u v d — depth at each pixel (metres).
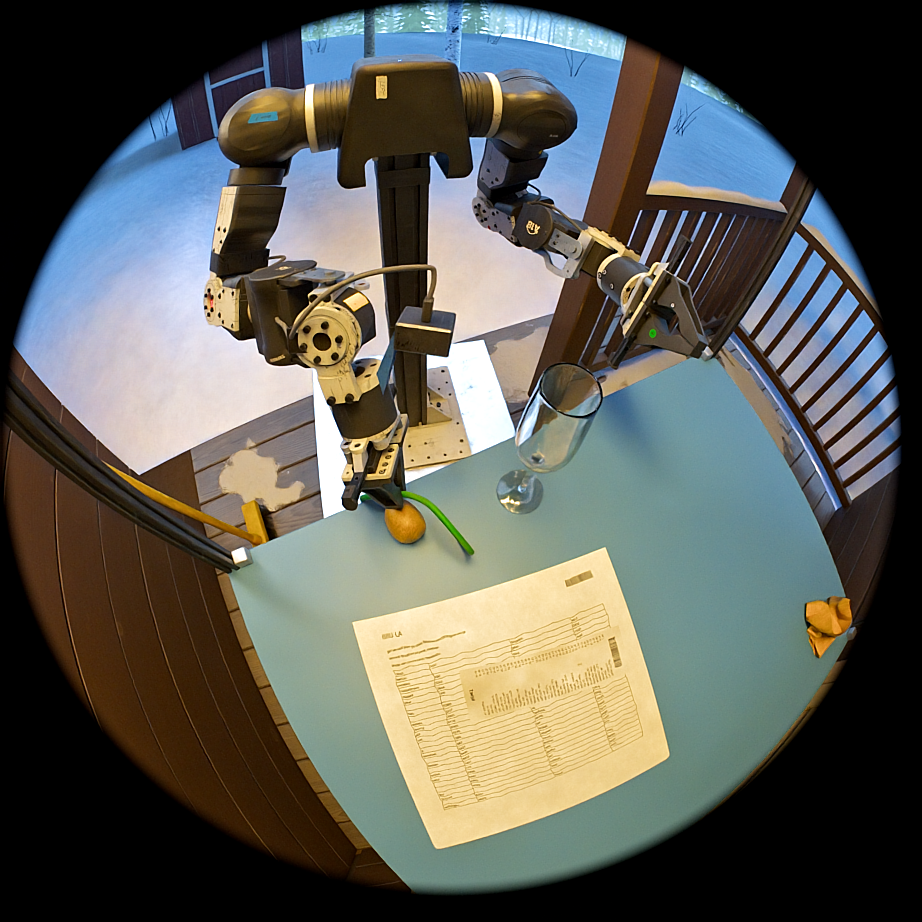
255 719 0.879
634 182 0.689
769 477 0.528
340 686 0.386
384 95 0.278
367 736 0.359
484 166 0.483
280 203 0.369
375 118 0.303
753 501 0.508
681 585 0.450
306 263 0.340
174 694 0.591
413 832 0.296
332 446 0.912
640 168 0.653
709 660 0.400
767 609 0.427
